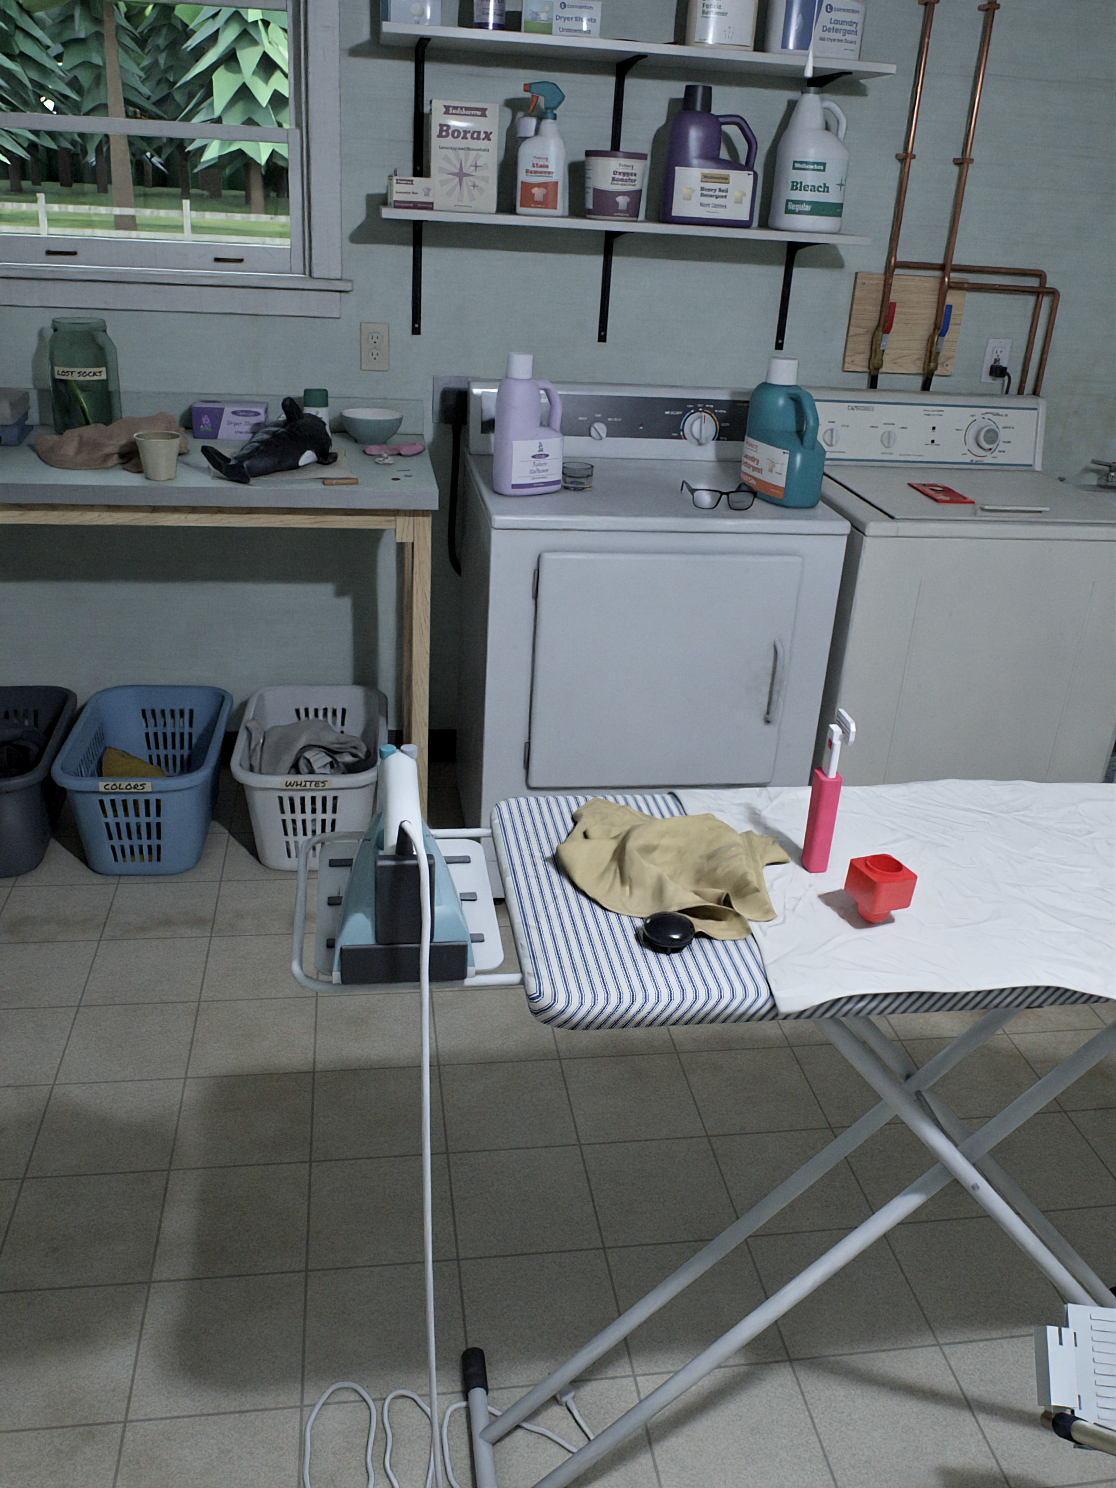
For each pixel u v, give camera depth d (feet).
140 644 10.504
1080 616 8.769
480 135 8.733
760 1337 5.838
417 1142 6.897
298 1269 6.048
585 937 3.593
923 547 8.359
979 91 9.479
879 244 10.027
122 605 10.339
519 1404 5.144
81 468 8.305
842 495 8.911
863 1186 6.779
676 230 8.861
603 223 8.767
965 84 9.605
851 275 10.099
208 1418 5.291
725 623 8.304
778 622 8.360
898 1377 5.675
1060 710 9.077
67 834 9.780
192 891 9.127
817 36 8.685
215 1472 5.070
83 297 9.256
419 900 3.225
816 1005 3.429
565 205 9.546
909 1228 6.516
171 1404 5.340
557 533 7.966
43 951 8.332
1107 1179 6.925
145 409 9.655
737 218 9.066
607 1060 7.640
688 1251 6.294
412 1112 7.116
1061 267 10.329
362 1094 7.230
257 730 9.661
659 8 9.066
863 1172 6.877
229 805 10.379
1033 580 8.591
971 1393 5.616
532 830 4.165
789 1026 8.056
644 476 9.103
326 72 8.867
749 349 10.230
